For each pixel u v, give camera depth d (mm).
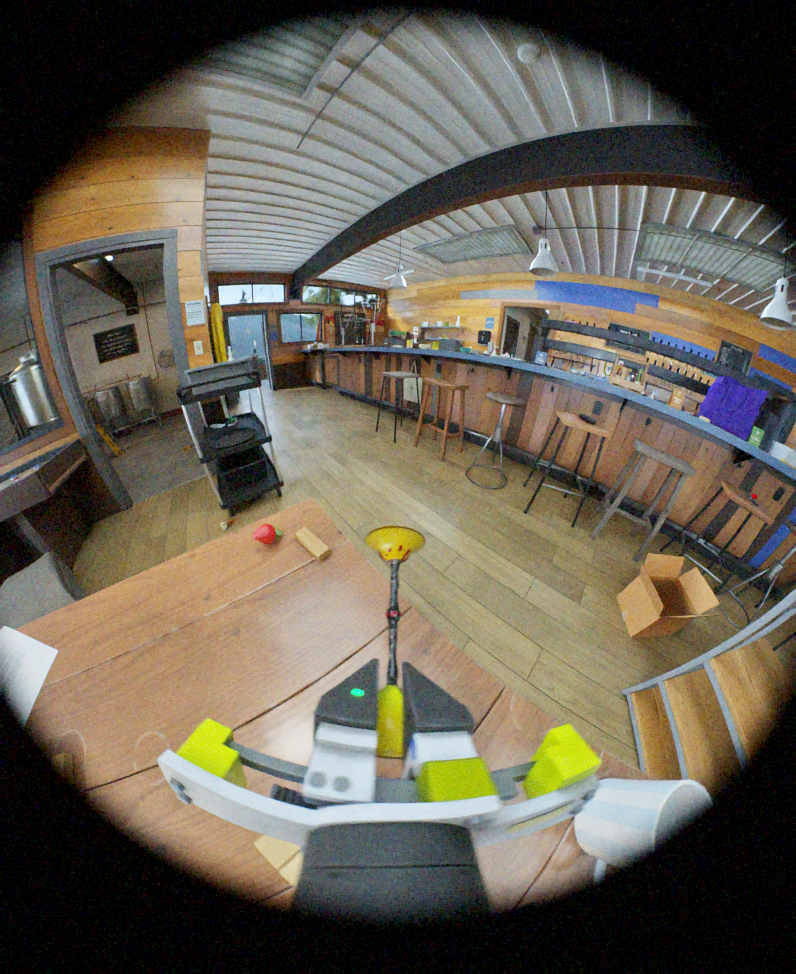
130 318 2192
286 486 1698
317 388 5390
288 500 1549
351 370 4043
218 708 120
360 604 268
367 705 63
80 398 686
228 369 1007
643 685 355
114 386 2240
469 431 2371
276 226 2039
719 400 615
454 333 5182
